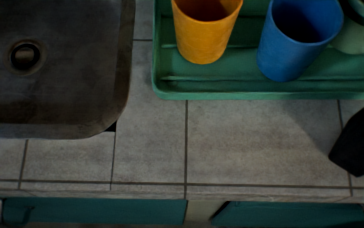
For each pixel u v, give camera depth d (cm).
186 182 44.7
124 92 48.6
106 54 69.2
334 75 49.1
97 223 119.6
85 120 64.5
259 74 49.1
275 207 66.5
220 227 119.4
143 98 48.6
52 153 45.9
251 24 51.9
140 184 44.6
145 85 49.3
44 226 119.1
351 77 48.4
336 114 48.0
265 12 51.9
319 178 45.0
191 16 48.3
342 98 47.4
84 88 66.7
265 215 80.2
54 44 69.9
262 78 48.2
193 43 43.4
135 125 47.2
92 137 46.6
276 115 47.9
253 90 48.3
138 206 69.1
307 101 48.6
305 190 44.5
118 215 87.1
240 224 105.8
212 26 39.3
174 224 111.1
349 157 41.5
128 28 52.2
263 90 48.3
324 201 49.1
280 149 46.3
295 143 46.6
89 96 66.1
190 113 47.9
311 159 45.8
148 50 51.2
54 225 119.2
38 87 66.7
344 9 44.0
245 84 48.6
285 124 47.5
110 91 66.5
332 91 45.9
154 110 48.0
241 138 46.7
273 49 41.7
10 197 60.8
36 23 71.5
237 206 66.5
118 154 45.9
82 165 45.3
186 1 45.3
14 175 44.8
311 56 40.8
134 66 50.3
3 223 61.5
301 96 46.7
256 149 46.2
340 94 46.2
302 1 42.8
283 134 47.0
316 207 65.2
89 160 45.6
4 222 61.7
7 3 73.1
